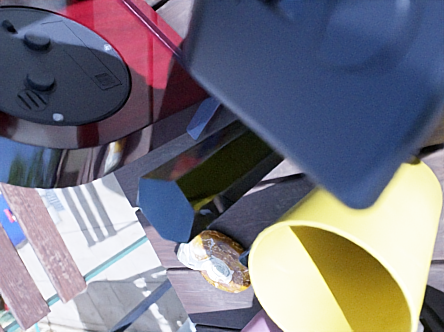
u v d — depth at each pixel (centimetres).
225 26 9.4
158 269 187.6
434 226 19.6
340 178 8.1
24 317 70.5
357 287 22.0
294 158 8.9
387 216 16.8
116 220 190.4
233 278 34.4
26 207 71.6
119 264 207.8
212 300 40.3
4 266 68.9
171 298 192.2
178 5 27.4
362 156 7.5
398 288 20.5
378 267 22.9
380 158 7.3
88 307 257.4
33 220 72.3
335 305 21.1
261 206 30.9
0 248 68.7
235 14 9.0
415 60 6.3
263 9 8.3
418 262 16.3
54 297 76.1
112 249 205.1
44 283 285.4
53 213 222.2
